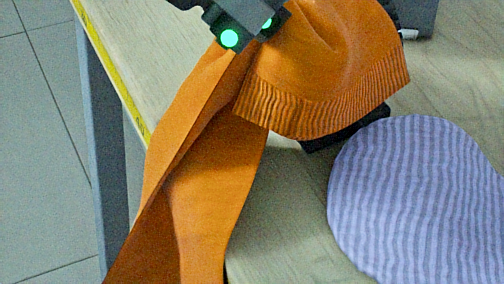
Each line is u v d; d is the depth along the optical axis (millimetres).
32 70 1636
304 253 345
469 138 370
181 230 376
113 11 477
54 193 1384
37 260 1275
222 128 377
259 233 352
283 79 337
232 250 345
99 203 864
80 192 1388
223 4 239
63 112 1542
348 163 364
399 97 425
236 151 367
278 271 337
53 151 1462
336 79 334
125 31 462
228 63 365
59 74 1628
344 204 353
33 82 1608
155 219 415
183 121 378
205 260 350
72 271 1260
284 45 335
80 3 498
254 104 352
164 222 417
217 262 343
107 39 457
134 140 1490
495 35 471
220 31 238
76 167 1433
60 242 1304
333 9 353
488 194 358
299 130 348
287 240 350
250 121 372
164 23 470
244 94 354
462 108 420
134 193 1390
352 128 390
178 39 458
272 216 360
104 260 922
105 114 793
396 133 369
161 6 483
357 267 338
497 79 440
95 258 1281
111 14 475
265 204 365
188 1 285
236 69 352
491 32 473
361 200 350
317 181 377
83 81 782
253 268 338
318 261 341
